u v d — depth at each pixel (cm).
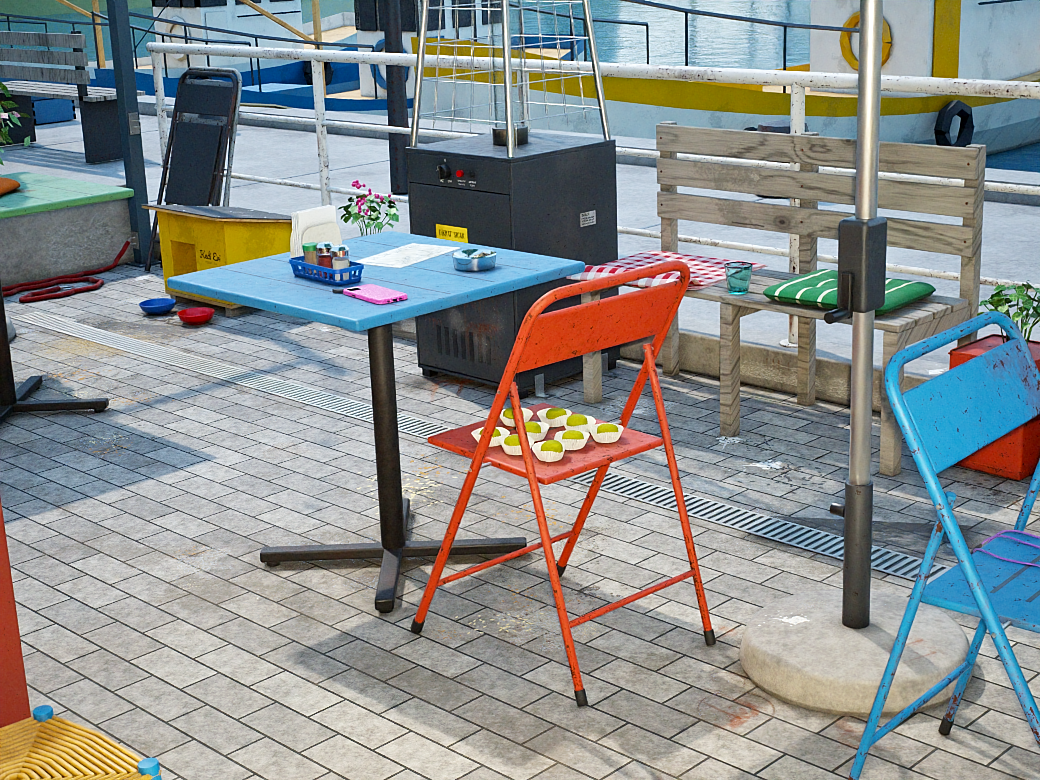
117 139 1108.1
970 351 434.3
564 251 518.5
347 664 336.4
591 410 503.3
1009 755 290.4
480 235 511.1
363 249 393.8
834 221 474.0
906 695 305.8
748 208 495.4
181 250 673.0
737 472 442.6
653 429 482.4
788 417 488.8
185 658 342.1
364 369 559.9
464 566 385.2
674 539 396.9
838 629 323.3
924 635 321.4
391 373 375.6
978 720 303.3
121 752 244.3
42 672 338.1
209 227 637.4
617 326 318.4
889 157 455.7
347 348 588.6
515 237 500.9
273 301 342.8
